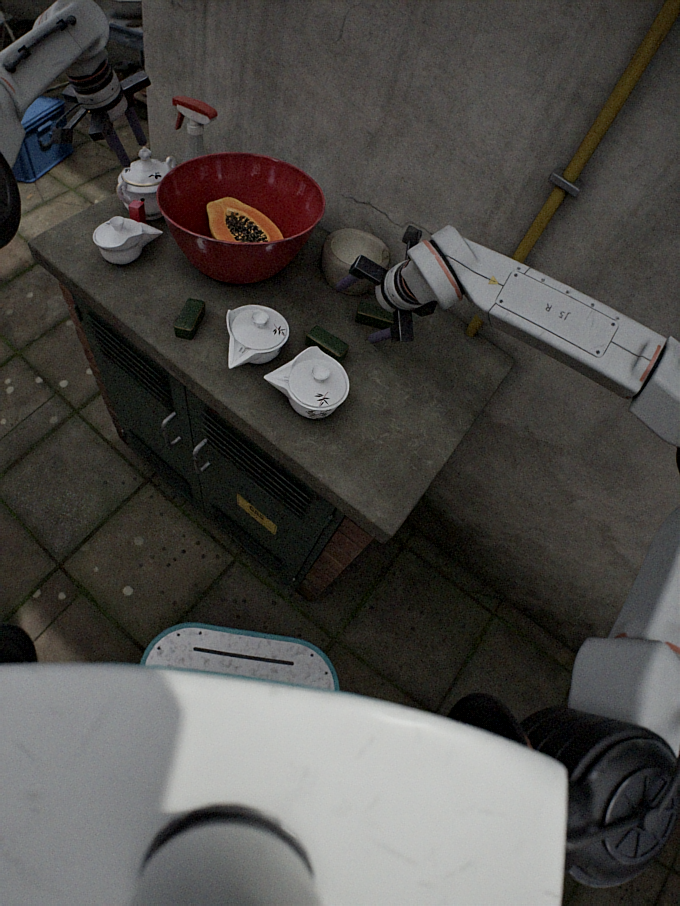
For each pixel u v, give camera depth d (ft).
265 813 0.516
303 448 2.266
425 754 0.590
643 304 2.089
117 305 2.440
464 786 0.577
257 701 0.585
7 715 0.503
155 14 2.438
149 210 2.672
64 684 0.540
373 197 2.664
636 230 1.869
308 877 0.401
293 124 2.586
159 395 3.074
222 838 0.405
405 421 2.456
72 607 4.165
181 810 0.501
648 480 2.785
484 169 2.134
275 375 2.242
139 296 2.497
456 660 4.682
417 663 4.598
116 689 0.553
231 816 0.503
